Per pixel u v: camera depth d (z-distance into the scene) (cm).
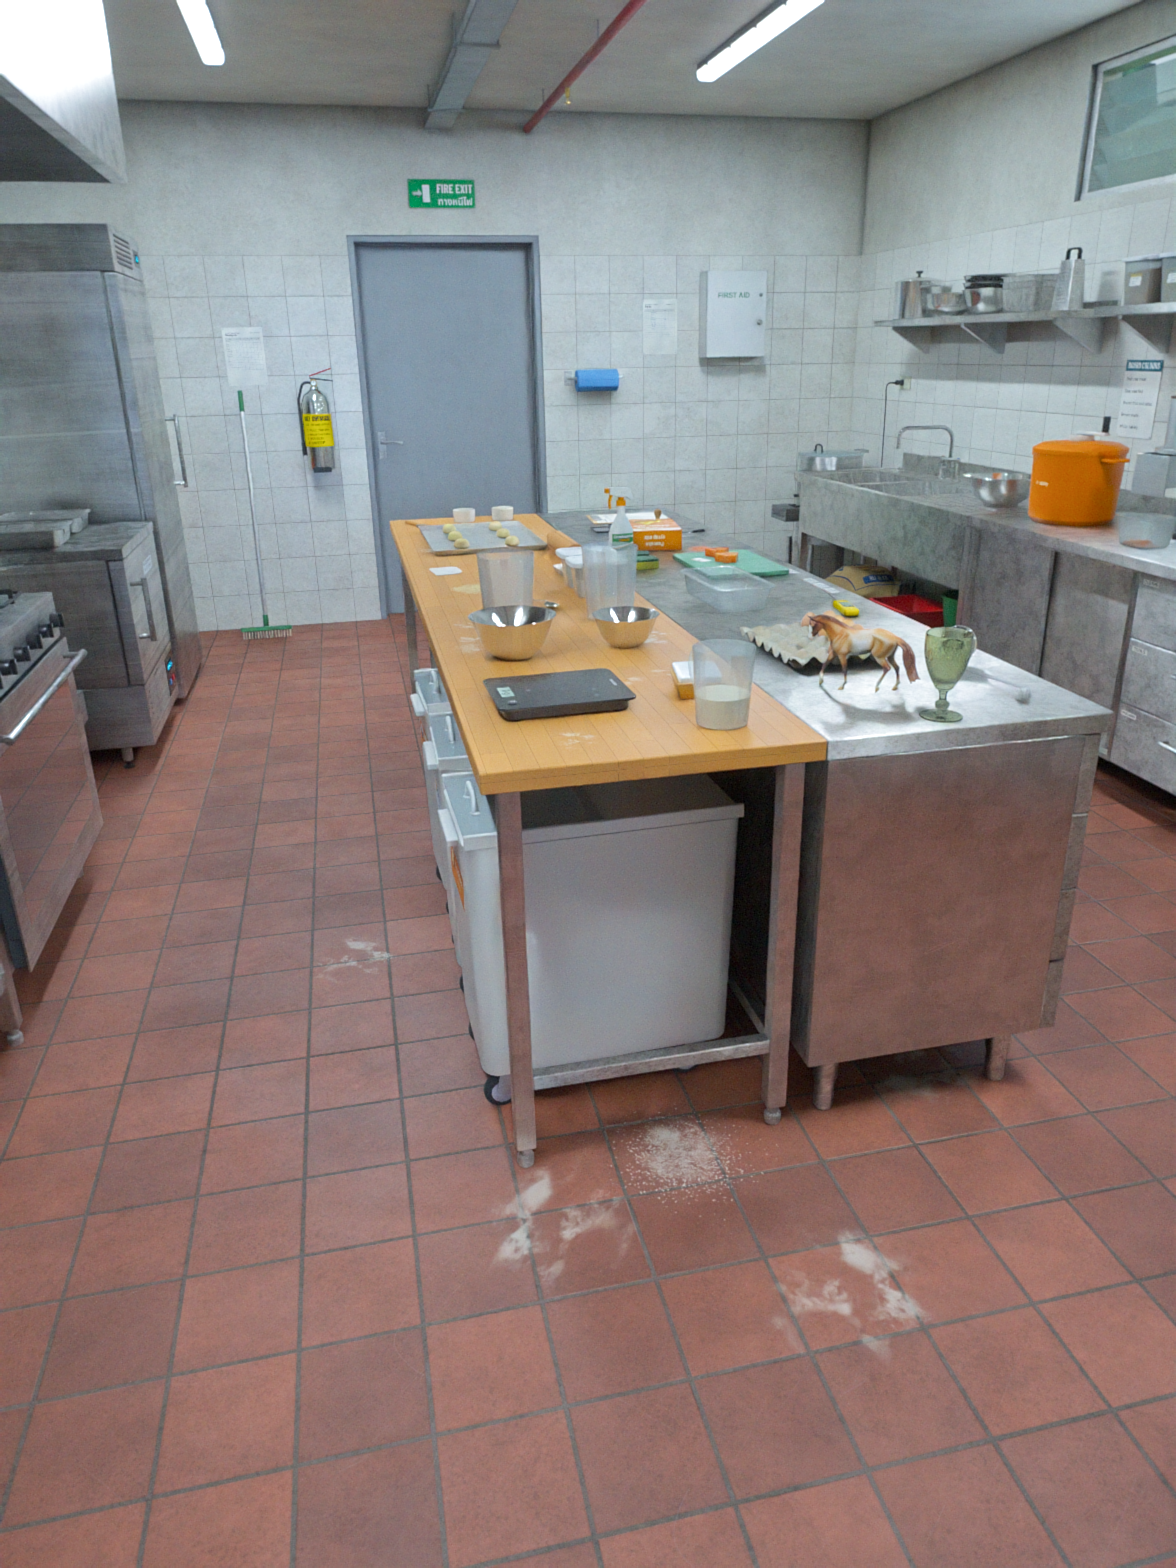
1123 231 430.8
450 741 251.3
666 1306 181.0
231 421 596.9
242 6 395.8
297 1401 165.8
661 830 210.5
